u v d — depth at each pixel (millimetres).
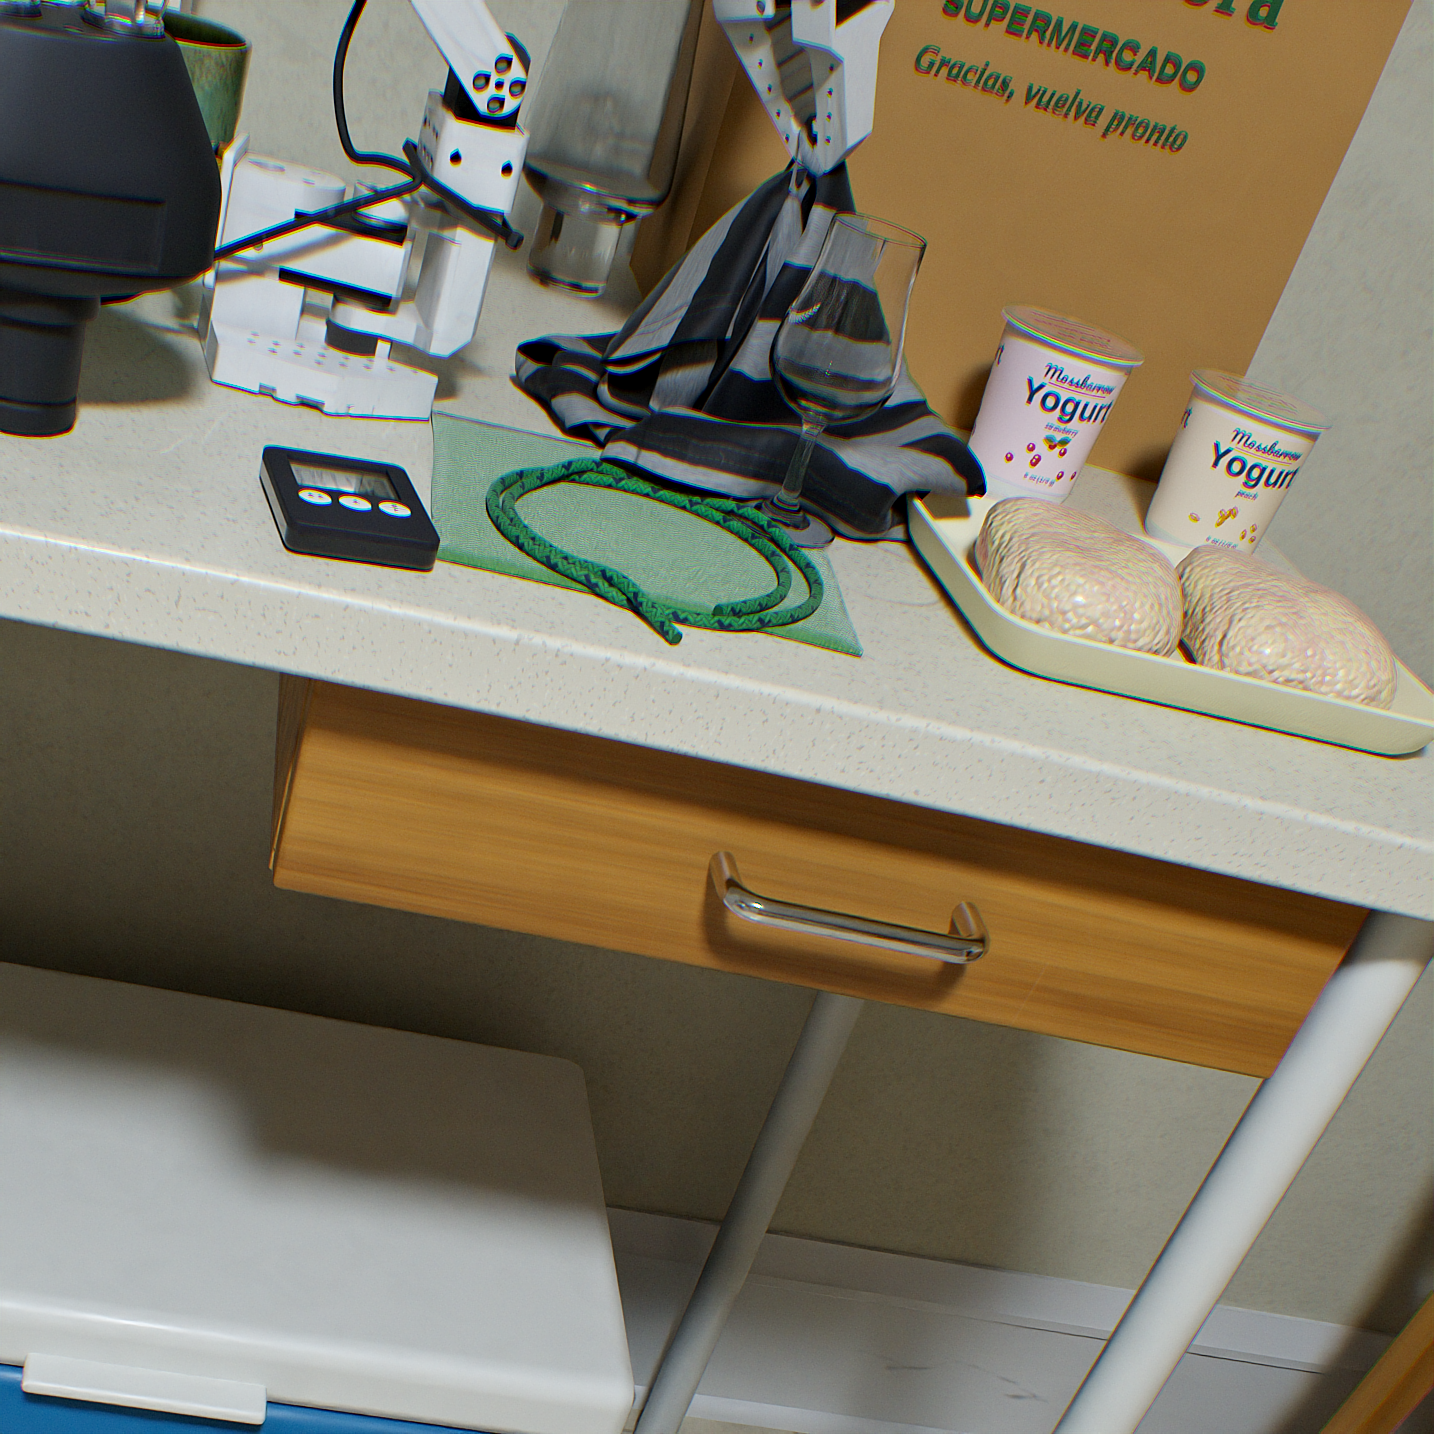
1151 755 702
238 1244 1178
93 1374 1117
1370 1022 795
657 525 753
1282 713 743
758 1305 1672
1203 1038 800
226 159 728
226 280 764
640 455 766
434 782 712
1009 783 687
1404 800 737
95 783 1346
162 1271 1145
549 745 704
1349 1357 1746
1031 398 885
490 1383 1153
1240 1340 1725
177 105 615
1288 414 871
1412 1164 1618
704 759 710
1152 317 954
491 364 873
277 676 1301
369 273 757
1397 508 1250
